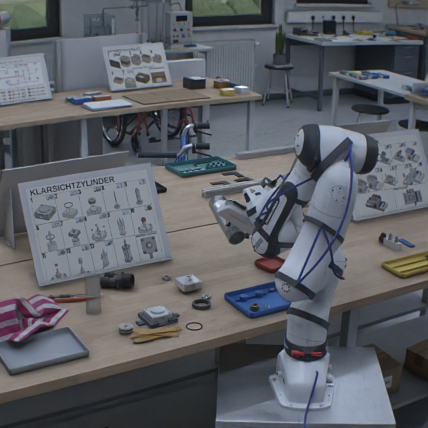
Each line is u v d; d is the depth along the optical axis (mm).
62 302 2349
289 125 8072
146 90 5290
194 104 4966
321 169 1930
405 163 3117
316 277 1995
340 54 9505
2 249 2721
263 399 2140
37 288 2436
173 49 7686
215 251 2709
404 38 9188
